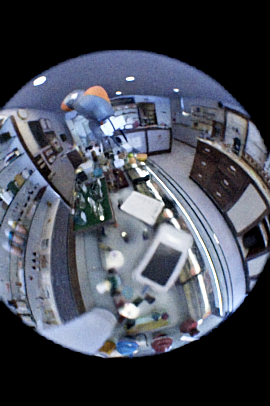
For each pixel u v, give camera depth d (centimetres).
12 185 37.5
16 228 36.8
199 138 78.0
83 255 27.1
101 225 30.7
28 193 74.2
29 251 52.1
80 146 245.0
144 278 16.9
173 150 249.2
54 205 108.7
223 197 75.4
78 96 18.3
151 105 341.4
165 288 13.7
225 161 53.3
